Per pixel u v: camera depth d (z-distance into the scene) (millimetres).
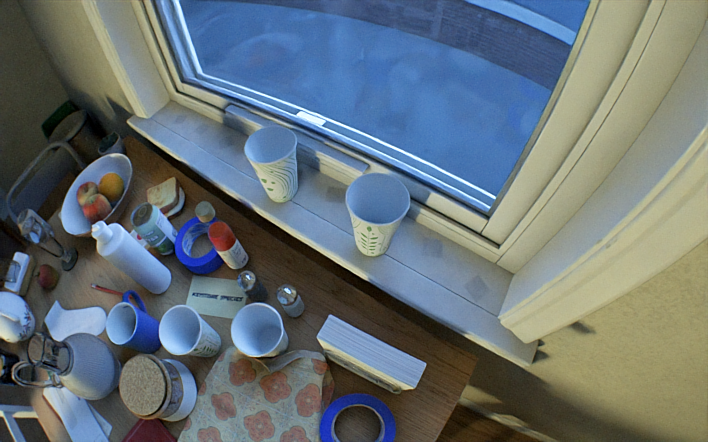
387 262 452
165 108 680
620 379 313
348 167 472
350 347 382
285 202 512
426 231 478
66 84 1400
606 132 202
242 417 418
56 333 477
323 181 534
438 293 424
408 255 457
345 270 621
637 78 151
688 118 106
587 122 216
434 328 584
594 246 210
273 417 427
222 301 544
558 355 378
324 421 403
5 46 997
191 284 561
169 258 592
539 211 321
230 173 549
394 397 453
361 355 376
